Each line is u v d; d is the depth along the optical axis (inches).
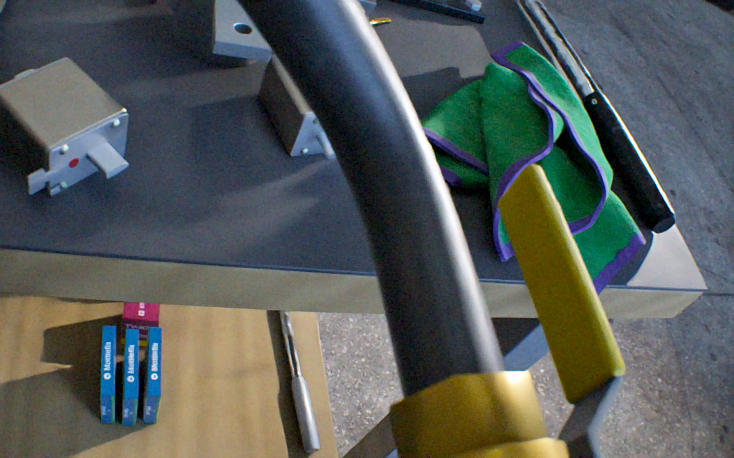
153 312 33.84
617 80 107.26
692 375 64.80
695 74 130.20
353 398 48.67
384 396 49.78
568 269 5.76
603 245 14.16
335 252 11.55
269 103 13.08
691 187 92.76
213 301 11.44
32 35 12.27
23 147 9.70
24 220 9.51
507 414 4.18
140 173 11.04
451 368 4.51
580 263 5.78
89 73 12.16
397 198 5.42
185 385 35.08
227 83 13.47
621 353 62.76
